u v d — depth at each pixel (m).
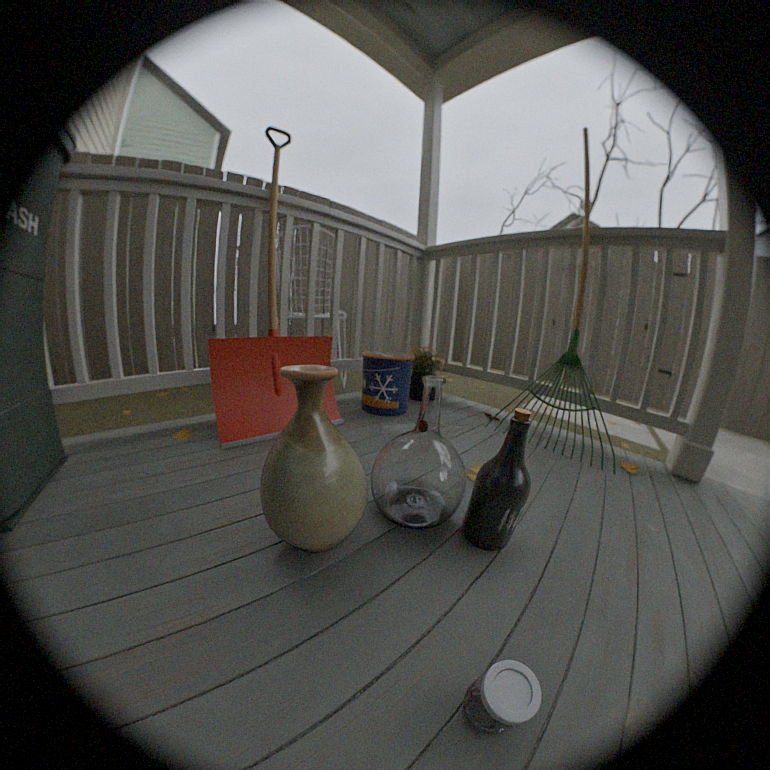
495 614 0.255
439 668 0.192
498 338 2.660
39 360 0.304
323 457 0.298
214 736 0.098
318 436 0.305
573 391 0.873
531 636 0.216
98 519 0.288
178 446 0.604
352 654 0.206
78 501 0.304
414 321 1.463
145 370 1.189
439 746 0.115
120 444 0.547
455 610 0.266
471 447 0.778
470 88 1.059
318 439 0.303
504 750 0.104
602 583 0.269
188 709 0.111
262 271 1.542
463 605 0.273
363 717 0.142
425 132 1.088
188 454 0.574
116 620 0.160
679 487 0.486
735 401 0.957
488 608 0.265
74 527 0.249
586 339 1.922
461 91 1.103
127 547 0.263
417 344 1.474
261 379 0.751
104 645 0.128
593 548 0.343
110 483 0.385
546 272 0.871
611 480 0.565
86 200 0.652
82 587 0.172
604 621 0.209
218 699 0.130
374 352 1.099
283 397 0.802
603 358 1.825
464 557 0.358
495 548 0.364
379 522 0.438
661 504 0.428
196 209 1.104
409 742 0.120
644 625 0.183
